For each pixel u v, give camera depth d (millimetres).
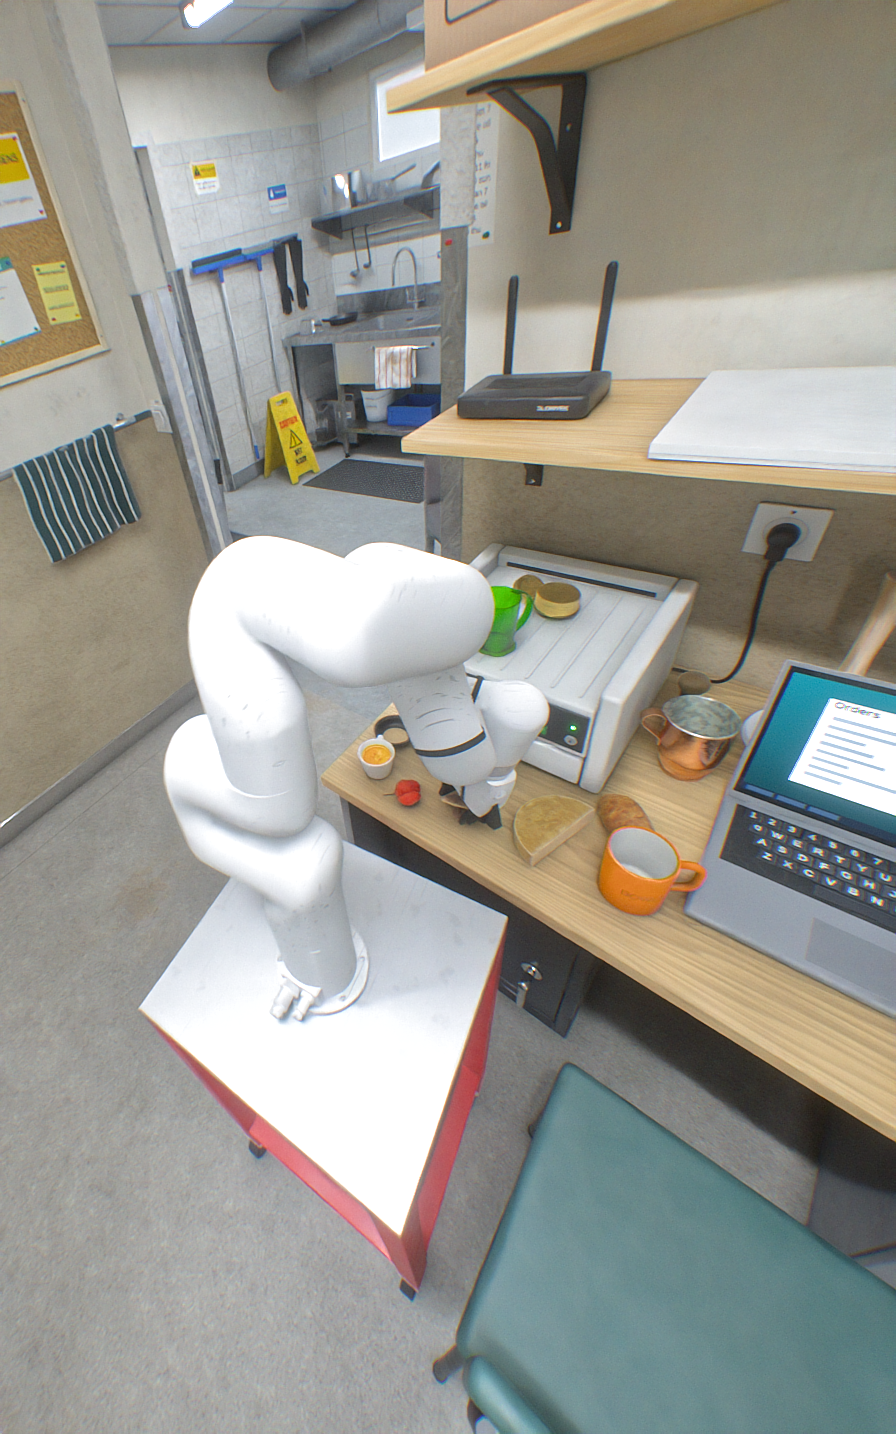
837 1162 947
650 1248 668
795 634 896
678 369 817
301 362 4453
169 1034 707
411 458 4130
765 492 824
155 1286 1058
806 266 677
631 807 790
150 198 3310
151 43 2952
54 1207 1181
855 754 705
